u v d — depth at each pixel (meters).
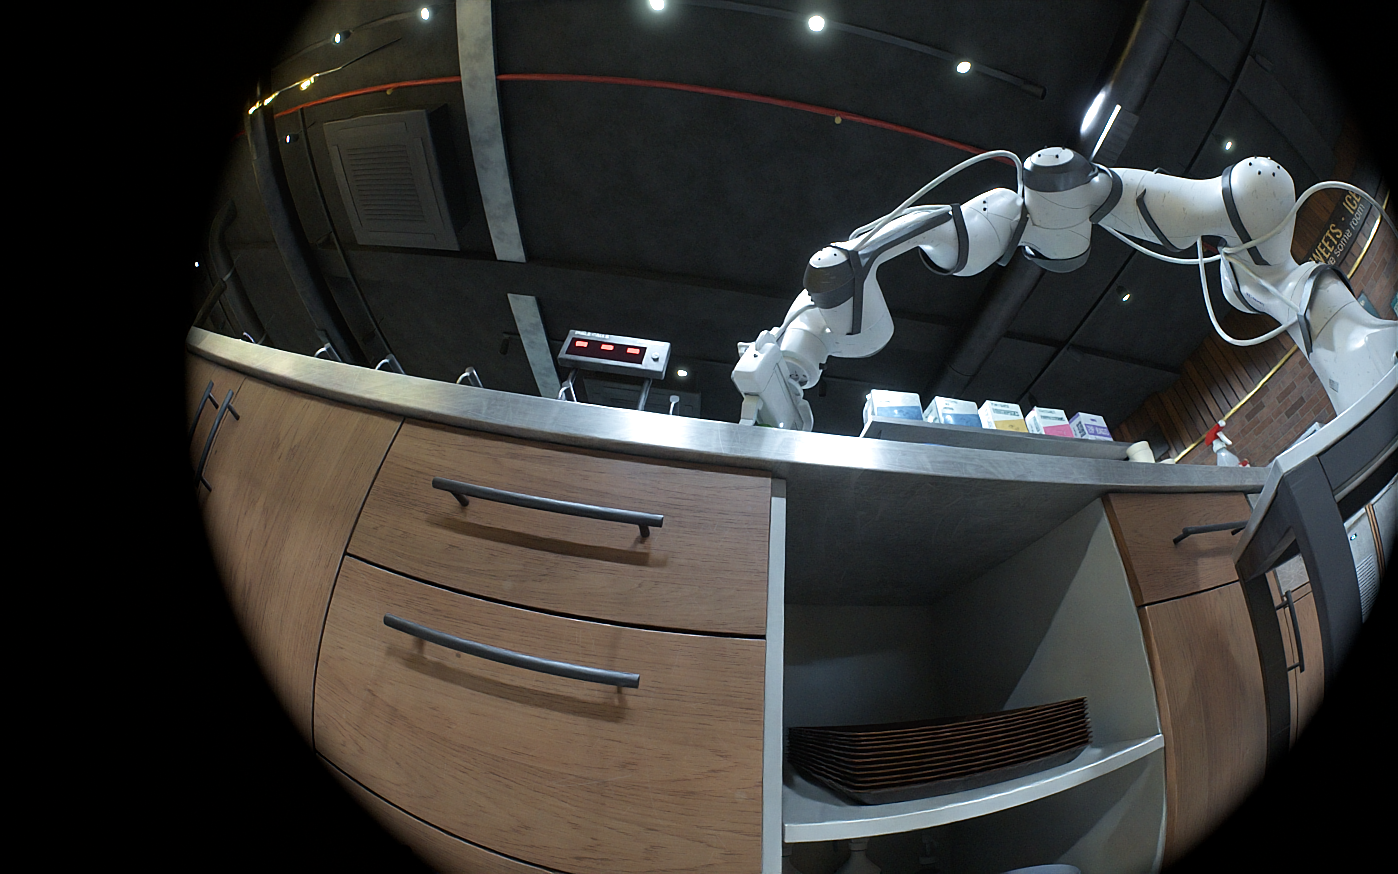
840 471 0.514
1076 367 3.430
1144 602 0.472
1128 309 3.057
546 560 0.386
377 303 2.915
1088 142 1.841
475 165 2.129
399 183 1.938
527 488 0.427
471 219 2.462
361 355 3.097
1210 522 0.584
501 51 1.732
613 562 0.402
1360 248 1.586
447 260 2.579
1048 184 0.602
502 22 1.618
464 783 0.228
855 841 0.606
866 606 1.029
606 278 2.769
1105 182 0.601
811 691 0.875
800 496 0.562
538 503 0.380
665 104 2.055
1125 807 0.347
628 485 0.458
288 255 2.041
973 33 1.773
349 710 0.218
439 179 1.971
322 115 1.672
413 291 2.858
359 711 0.224
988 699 0.736
